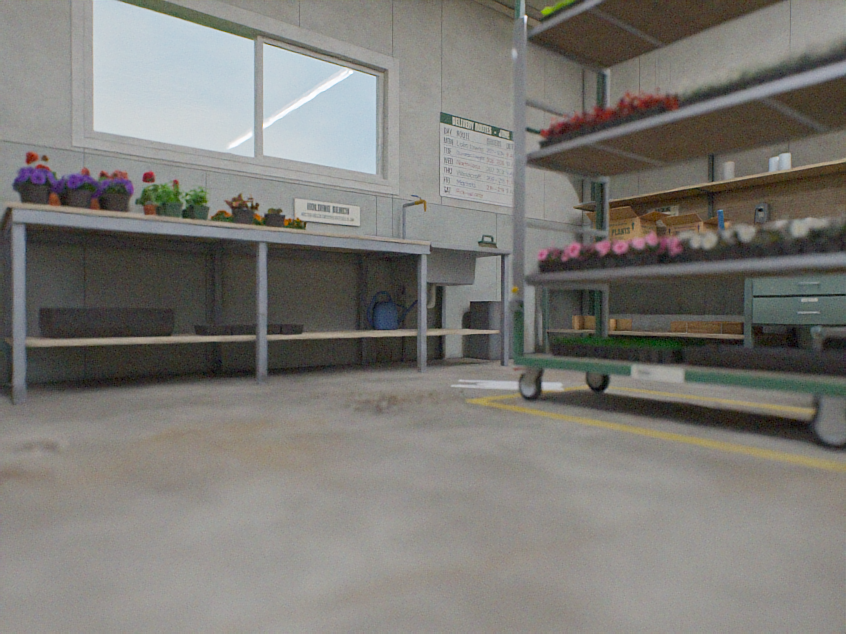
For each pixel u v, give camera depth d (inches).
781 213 170.07
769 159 167.16
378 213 168.98
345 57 162.10
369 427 74.19
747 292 150.69
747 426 75.57
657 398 100.01
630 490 48.23
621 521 41.07
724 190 182.89
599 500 45.64
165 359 134.13
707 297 187.70
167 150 133.50
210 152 139.29
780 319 144.07
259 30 146.68
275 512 42.70
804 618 28.09
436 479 51.24
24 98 117.31
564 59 101.12
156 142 131.97
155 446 63.43
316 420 78.86
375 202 168.31
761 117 74.79
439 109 182.27
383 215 170.04
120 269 128.25
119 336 109.42
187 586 31.18
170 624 27.39
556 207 216.62
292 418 80.29
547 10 93.72
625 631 26.90
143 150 130.53
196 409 87.42
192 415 82.37
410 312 176.38
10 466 55.10
